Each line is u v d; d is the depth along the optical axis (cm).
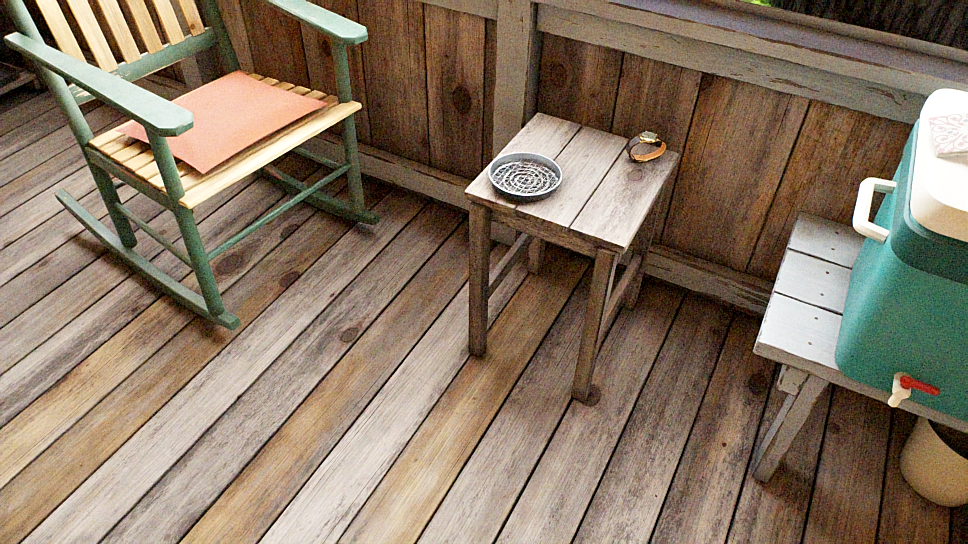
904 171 109.8
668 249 182.0
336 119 170.1
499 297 187.7
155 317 179.8
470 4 161.8
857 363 113.7
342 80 171.5
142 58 174.4
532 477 148.7
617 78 160.4
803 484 148.5
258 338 175.4
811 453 154.2
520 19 155.4
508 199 138.7
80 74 139.9
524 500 144.7
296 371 168.0
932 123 101.3
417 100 194.1
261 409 159.8
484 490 146.2
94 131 243.3
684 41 142.9
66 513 140.1
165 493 144.0
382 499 144.2
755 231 167.6
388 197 218.8
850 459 153.2
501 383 166.7
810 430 158.6
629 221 134.5
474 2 161.0
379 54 190.4
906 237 96.2
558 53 163.8
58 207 212.0
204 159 150.7
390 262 196.9
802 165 151.6
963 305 97.6
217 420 158.1
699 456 153.1
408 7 176.2
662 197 162.2
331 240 203.3
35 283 187.9
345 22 162.1
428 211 214.0
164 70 242.0
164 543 136.2
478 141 192.6
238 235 166.5
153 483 145.6
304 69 208.1
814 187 153.4
